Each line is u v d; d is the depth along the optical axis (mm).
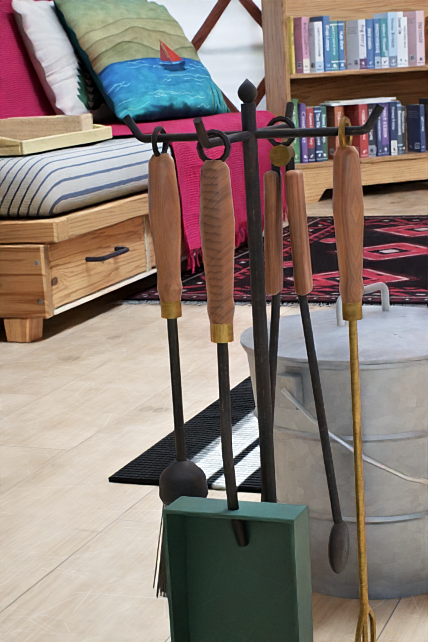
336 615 1234
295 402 1210
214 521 995
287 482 1277
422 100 4890
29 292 2536
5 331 2691
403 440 1216
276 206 1061
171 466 1061
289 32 4546
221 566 999
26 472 1733
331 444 1226
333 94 4862
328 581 1277
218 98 3737
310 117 4659
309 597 972
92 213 2638
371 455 1219
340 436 1219
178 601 997
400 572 1258
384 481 1227
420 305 2670
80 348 2483
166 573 981
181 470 1055
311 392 1219
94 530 1500
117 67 3509
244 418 1913
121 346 2478
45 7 3593
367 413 1207
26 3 3551
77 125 2859
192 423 1896
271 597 987
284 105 4616
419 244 3506
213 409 1965
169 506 978
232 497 958
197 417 1927
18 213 2526
